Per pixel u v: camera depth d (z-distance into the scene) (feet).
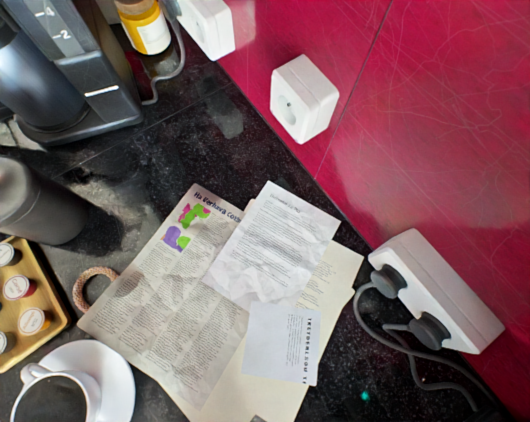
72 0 1.075
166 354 1.358
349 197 1.438
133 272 1.472
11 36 1.217
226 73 1.901
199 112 1.809
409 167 0.962
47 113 1.528
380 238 1.410
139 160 1.693
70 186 1.633
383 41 0.777
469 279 1.030
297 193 1.644
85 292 1.452
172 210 1.598
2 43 1.201
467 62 0.631
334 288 1.470
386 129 0.952
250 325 1.406
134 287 1.442
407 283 1.118
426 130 0.821
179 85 1.872
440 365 1.374
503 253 0.840
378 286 1.189
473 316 1.023
